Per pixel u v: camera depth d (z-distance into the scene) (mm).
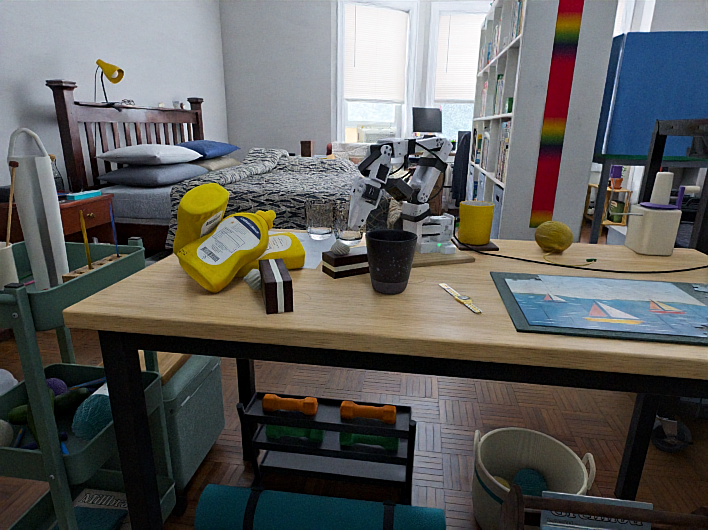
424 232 975
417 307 714
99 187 2956
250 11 4833
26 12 2532
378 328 637
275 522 1081
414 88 5387
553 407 1700
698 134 1335
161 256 2999
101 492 1162
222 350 705
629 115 2209
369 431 1113
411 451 1130
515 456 1305
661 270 927
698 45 2080
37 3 2600
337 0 4703
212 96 4820
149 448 814
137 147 2916
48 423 747
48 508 1093
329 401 1222
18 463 806
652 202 1032
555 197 2196
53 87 2581
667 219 1007
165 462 1130
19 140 2534
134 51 3489
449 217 996
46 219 868
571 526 826
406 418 1166
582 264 958
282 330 637
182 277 832
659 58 2116
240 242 776
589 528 822
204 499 1119
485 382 1858
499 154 2494
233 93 5110
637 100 2185
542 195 2193
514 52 2367
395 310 701
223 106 5099
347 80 5047
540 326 642
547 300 734
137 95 3556
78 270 848
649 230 1020
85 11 2967
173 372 1192
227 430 1539
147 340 719
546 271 907
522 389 1813
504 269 915
